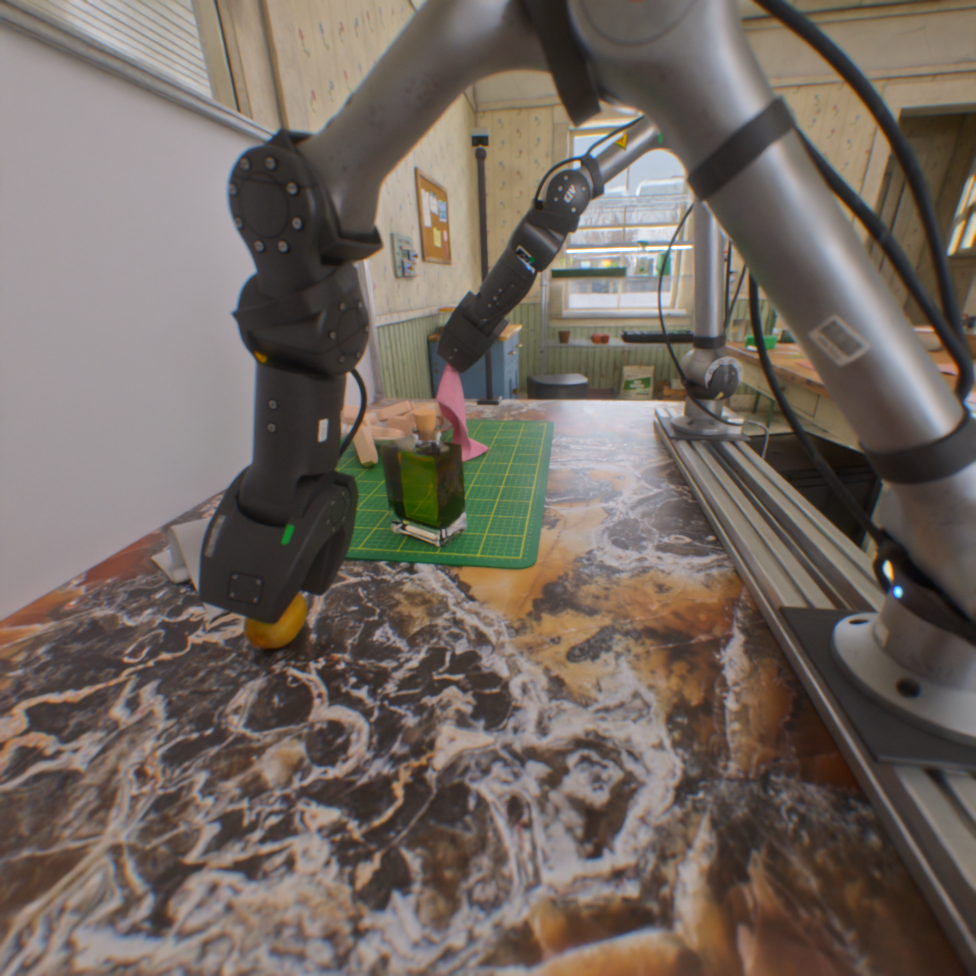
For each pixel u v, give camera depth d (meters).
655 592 0.467
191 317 0.660
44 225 0.473
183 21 2.087
